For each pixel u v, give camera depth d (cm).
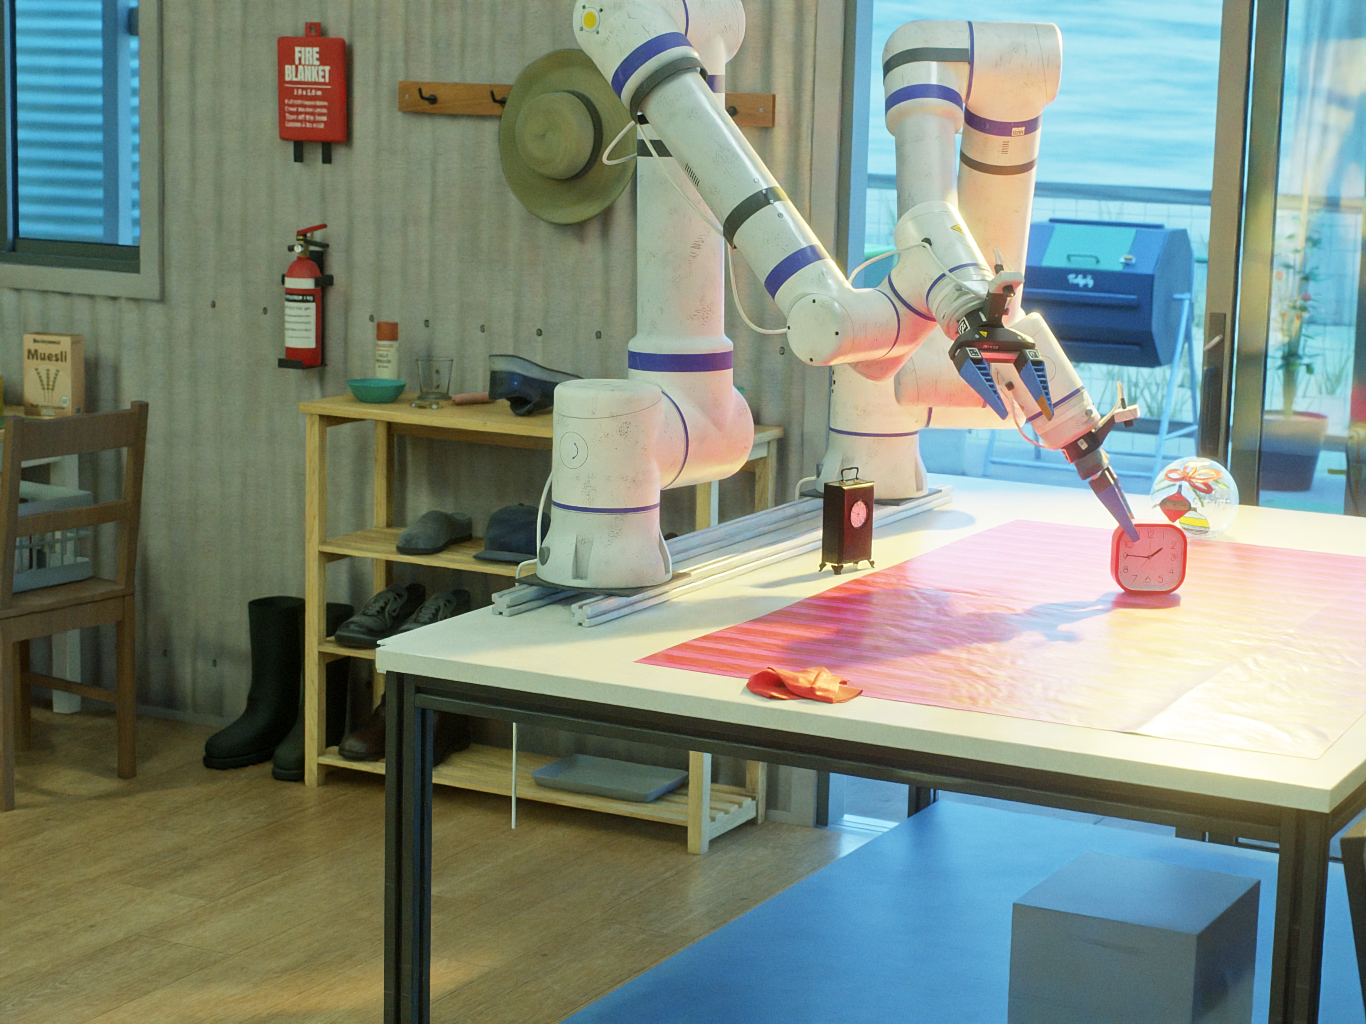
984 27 453.6
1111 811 328.7
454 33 627.5
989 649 383.0
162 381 680.0
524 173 616.2
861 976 442.5
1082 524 486.2
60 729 678.0
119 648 630.4
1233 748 332.3
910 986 438.4
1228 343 553.8
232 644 680.1
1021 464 1110.3
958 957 452.9
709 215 410.2
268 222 658.3
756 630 391.4
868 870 499.4
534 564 607.1
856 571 437.5
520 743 643.9
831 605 410.1
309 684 629.3
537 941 528.8
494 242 628.3
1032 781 334.1
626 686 356.6
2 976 501.5
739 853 589.5
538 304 627.0
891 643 384.8
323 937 527.8
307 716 630.8
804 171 590.1
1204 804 323.2
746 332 603.1
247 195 658.5
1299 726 343.6
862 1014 425.2
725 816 597.2
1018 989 394.6
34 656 709.6
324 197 648.7
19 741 654.7
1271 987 322.4
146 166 671.0
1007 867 503.4
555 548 403.1
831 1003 429.7
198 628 683.1
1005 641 388.4
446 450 643.4
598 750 634.0
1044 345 420.3
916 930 466.2
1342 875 503.7
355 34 638.2
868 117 591.2
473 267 632.7
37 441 596.0
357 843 589.5
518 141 603.6
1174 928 383.4
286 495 666.8
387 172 639.7
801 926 466.7
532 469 633.4
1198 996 384.4
